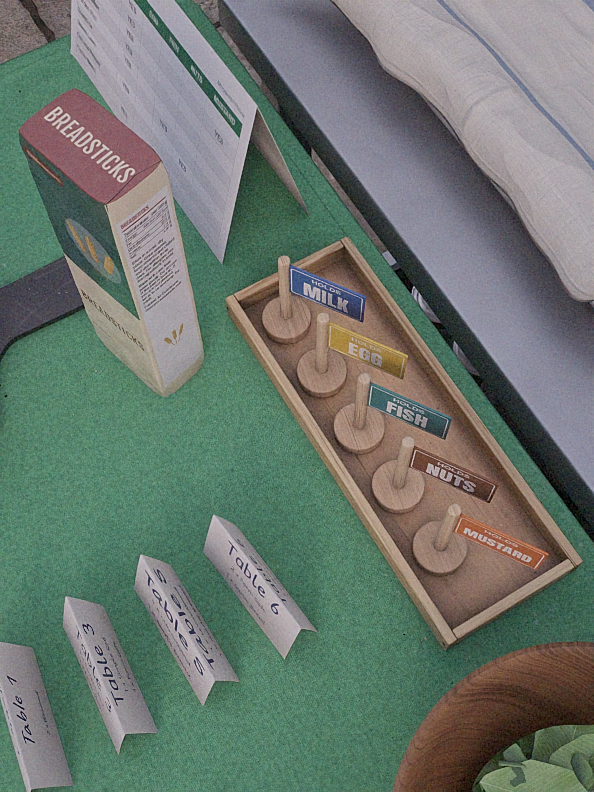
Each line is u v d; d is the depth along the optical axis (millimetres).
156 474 719
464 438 723
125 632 674
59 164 536
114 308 656
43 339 764
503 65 782
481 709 597
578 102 797
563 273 726
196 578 688
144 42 753
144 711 643
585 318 769
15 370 753
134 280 594
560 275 729
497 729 612
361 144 837
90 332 766
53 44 882
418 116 849
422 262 792
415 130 843
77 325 769
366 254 792
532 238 747
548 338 762
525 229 753
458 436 723
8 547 698
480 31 813
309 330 759
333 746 643
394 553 671
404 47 789
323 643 670
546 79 806
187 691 658
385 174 825
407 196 816
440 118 837
